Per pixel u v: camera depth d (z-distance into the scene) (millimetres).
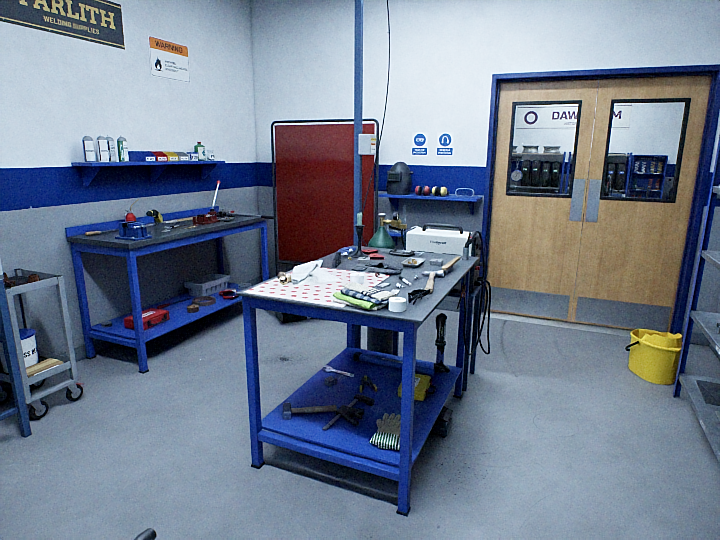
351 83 4269
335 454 1955
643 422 2534
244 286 4190
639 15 3305
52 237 2963
